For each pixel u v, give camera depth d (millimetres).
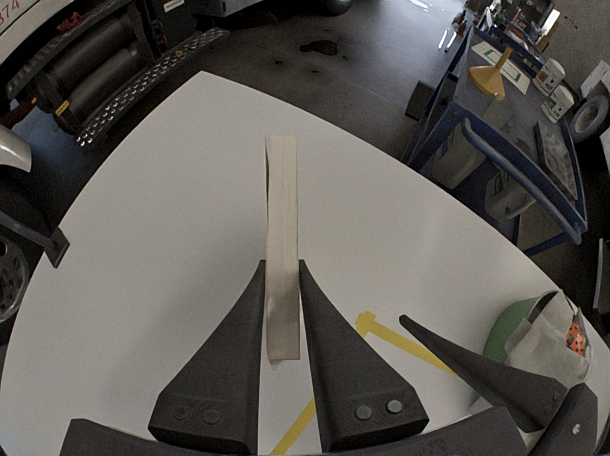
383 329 334
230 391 58
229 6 1081
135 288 325
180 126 432
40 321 272
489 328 339
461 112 470
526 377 79
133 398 263
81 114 815
